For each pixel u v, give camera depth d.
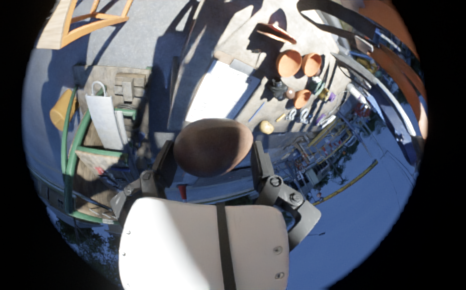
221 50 0.363
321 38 0.404
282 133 3.079
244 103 0.559
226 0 0.250
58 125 0.525
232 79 0.449
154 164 0.092
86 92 0.794
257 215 0.054
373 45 0.098
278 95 0.490
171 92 0.644
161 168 0.092
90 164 0.490
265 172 0.085
